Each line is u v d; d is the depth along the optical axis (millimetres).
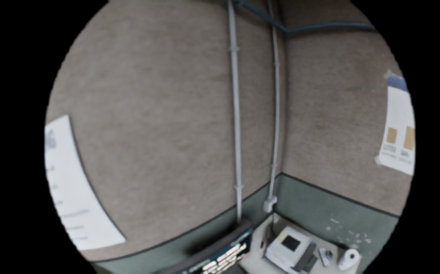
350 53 332
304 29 421
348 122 445
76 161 165
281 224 786
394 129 251
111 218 240
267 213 877
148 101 272
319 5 313
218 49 353
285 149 775
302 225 751
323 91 507
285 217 874
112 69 192
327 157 565
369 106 343
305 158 674
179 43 275
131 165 273
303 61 535
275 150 668
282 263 446
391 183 271
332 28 340
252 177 618
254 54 453
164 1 196
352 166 458
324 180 595
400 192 208
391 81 208
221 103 412
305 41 481
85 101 167
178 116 332
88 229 175
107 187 233
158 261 360
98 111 196
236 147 478
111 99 211
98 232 200
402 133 212
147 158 299
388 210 259
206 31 309
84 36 96
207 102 379
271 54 519
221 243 351
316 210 653
